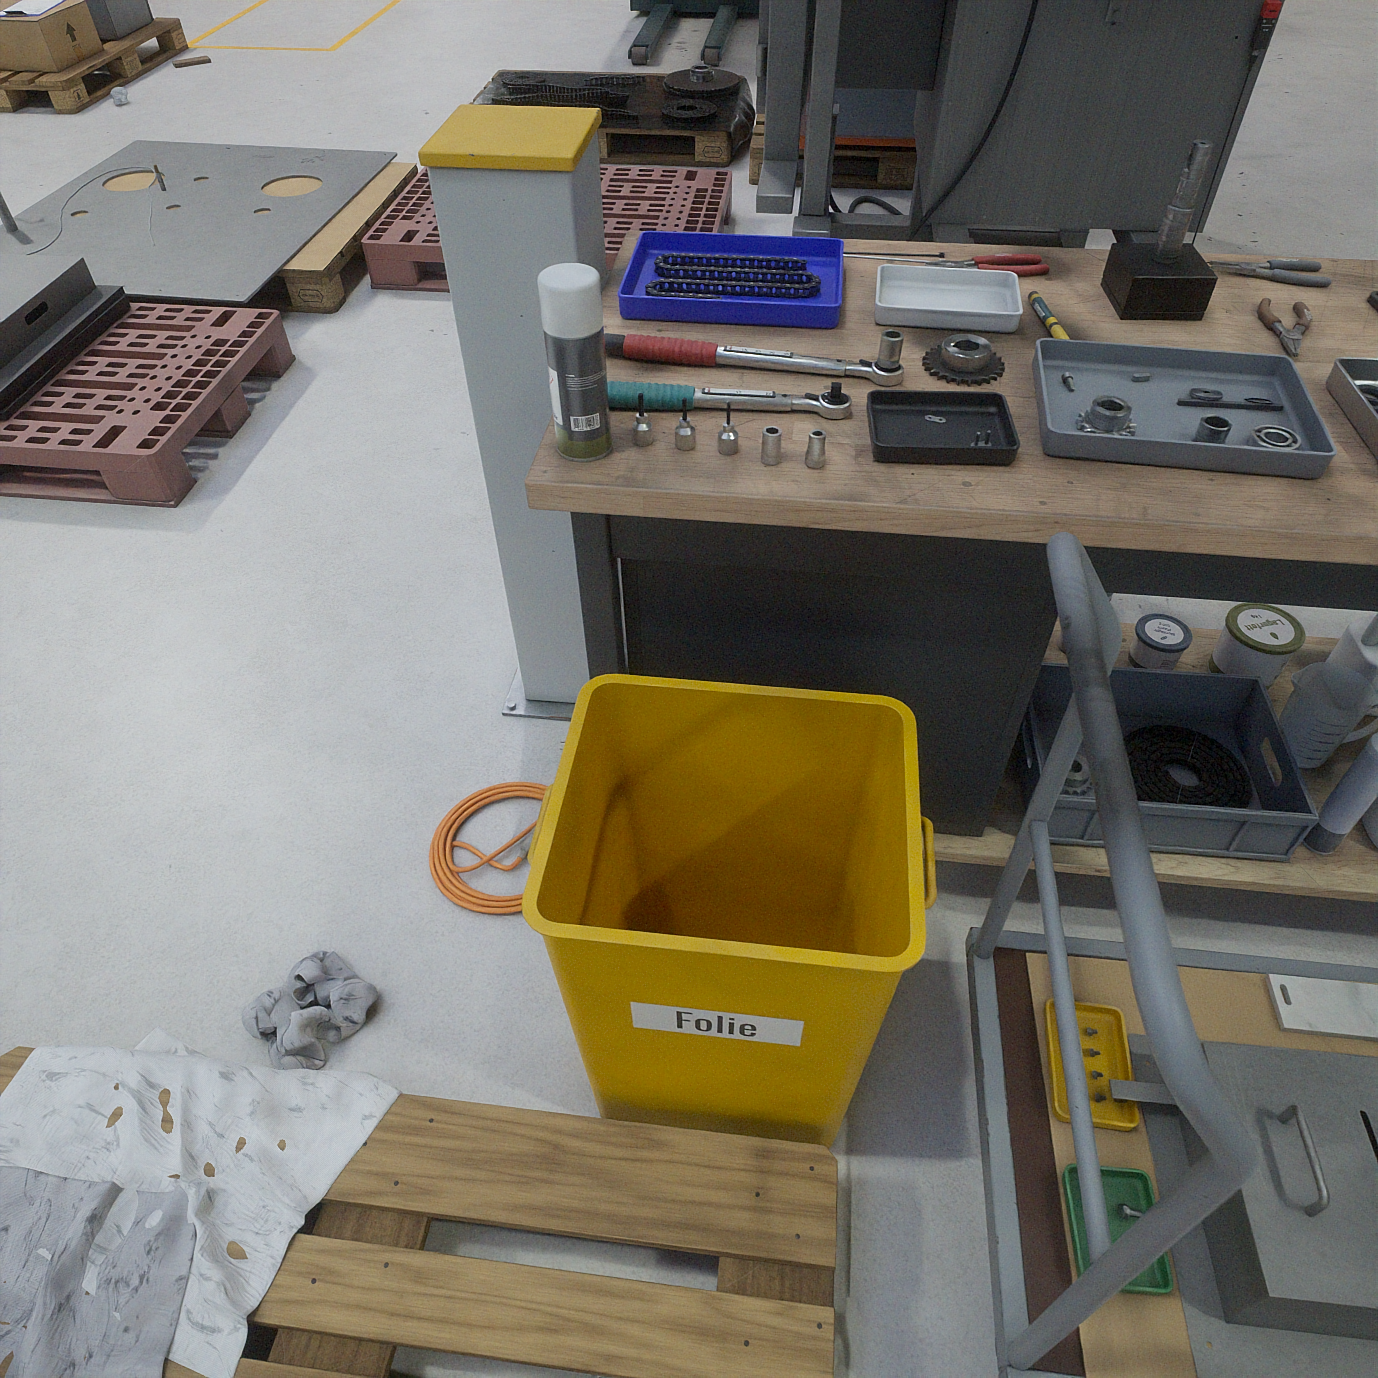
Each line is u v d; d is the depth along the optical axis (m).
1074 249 1.516
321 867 1.825
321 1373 1.166
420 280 3.477
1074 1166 1.211
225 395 2.779
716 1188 1.302
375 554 2.461
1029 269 1.444
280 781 1.966
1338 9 6.037
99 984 1.668
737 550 1.199
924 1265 1.366
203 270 3.242
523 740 2.034
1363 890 1.529
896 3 2.647
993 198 2.683
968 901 1.762
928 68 2.744
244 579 2.399
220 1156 1.334
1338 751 1.721
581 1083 1.545
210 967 1.688
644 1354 1.176
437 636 2.253
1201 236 3.736
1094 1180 0.914
